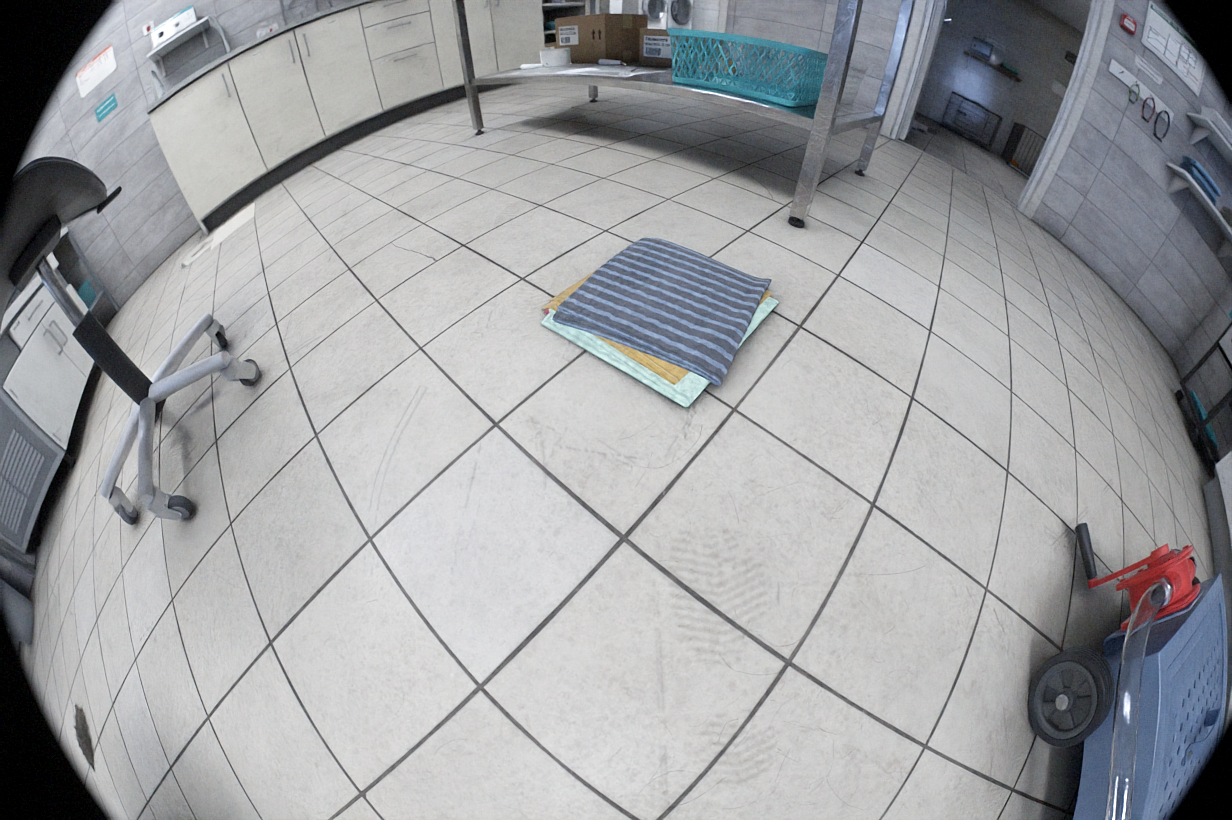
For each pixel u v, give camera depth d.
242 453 0.392
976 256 0.777
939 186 1.134
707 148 1.020
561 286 0.582
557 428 0.434
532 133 1.134
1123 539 0.302
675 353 0.467
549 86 1.886
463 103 1.749
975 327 0.581
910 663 0.278
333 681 0.252
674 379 0.453
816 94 0.641
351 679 0.258
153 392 0.306
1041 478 0.389
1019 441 0.428
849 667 0.284
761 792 0.221
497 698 0.270
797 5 1.290
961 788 0.178
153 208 0.822
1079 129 0.686
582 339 0.503
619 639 0.309
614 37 0.937
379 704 0.249
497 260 0.630
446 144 1.145
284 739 0.196
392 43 1.255
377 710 0.245
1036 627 0.268
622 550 0.357
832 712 0.260
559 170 0.884
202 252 0.924
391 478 0.390
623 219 0.712
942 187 1.136
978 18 1.803
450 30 1.444
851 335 0.537
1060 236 1.145
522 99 1.623
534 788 0.223
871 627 0.305
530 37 1.857
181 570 0.270
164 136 0.518
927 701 0.250
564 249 0.646
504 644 0.300
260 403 0.446
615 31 0.919
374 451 0.409
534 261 0.625
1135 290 0.854
